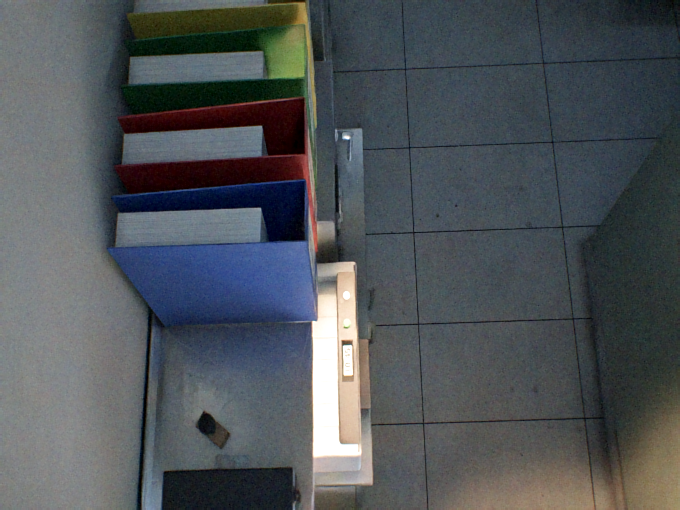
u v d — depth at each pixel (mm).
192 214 992
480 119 2896
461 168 2835
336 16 3061
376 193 2816
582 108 2895
